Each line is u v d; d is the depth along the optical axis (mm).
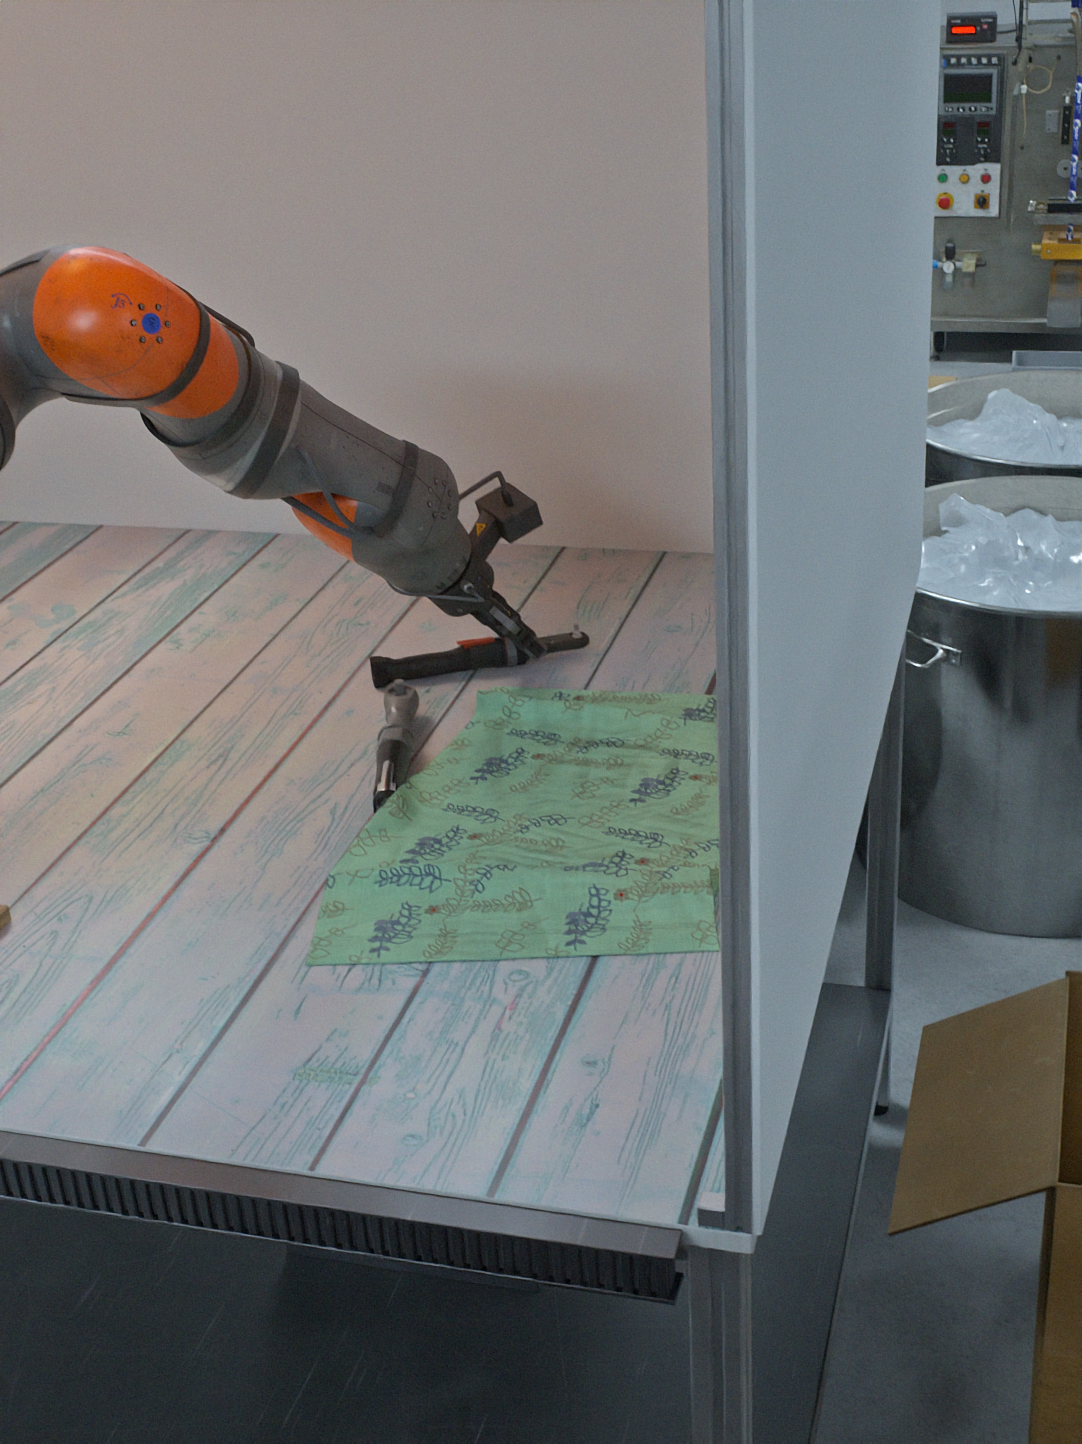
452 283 2361
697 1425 1382
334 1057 1481
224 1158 1375
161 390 1621
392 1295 2114
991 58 5792
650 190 2240
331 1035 1508
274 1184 1350
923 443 2246
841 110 1268
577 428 2404
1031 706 2918
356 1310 2095
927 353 2210
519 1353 2023
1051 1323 1910
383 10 2228
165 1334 2077
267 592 2395
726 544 1046
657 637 2196
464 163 2286
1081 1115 2298
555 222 2289
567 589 2347
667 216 2248
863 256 1463
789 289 1089
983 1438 2166
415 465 1849
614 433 2394
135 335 1575
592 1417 1936
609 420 2387
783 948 1274
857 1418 2204
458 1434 1925
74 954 1640
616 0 2150
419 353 2416
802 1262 2125
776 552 1111
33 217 2477
